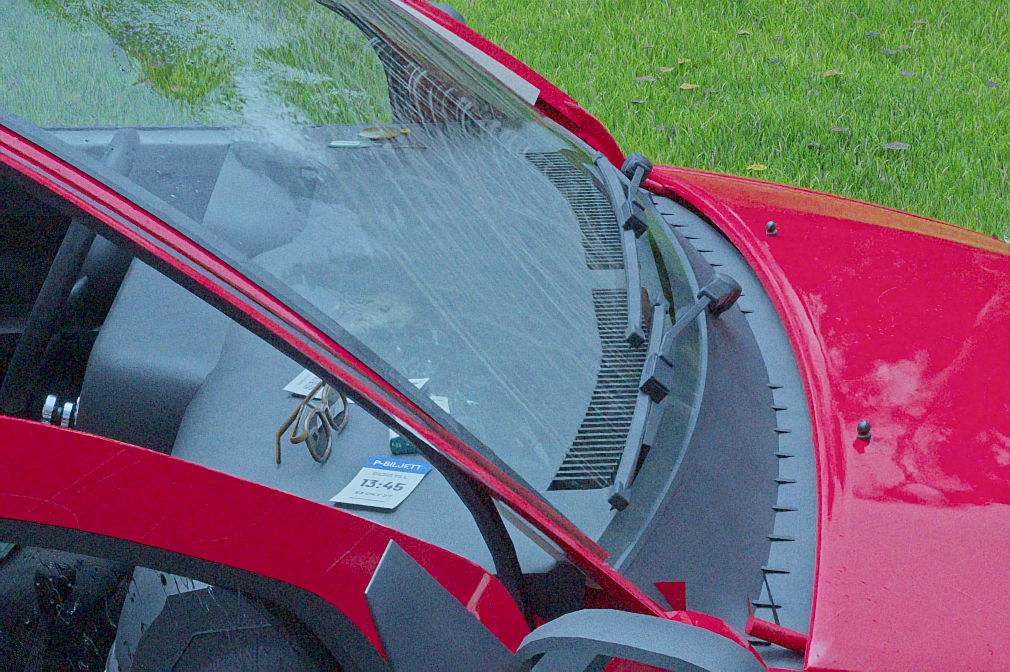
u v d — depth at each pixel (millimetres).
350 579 1252
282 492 1213
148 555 1111
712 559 1674
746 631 1609
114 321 2060
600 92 6463
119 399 1972
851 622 1616
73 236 2304
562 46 6916
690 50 7030
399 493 1680
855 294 2274
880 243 2514
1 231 2846
